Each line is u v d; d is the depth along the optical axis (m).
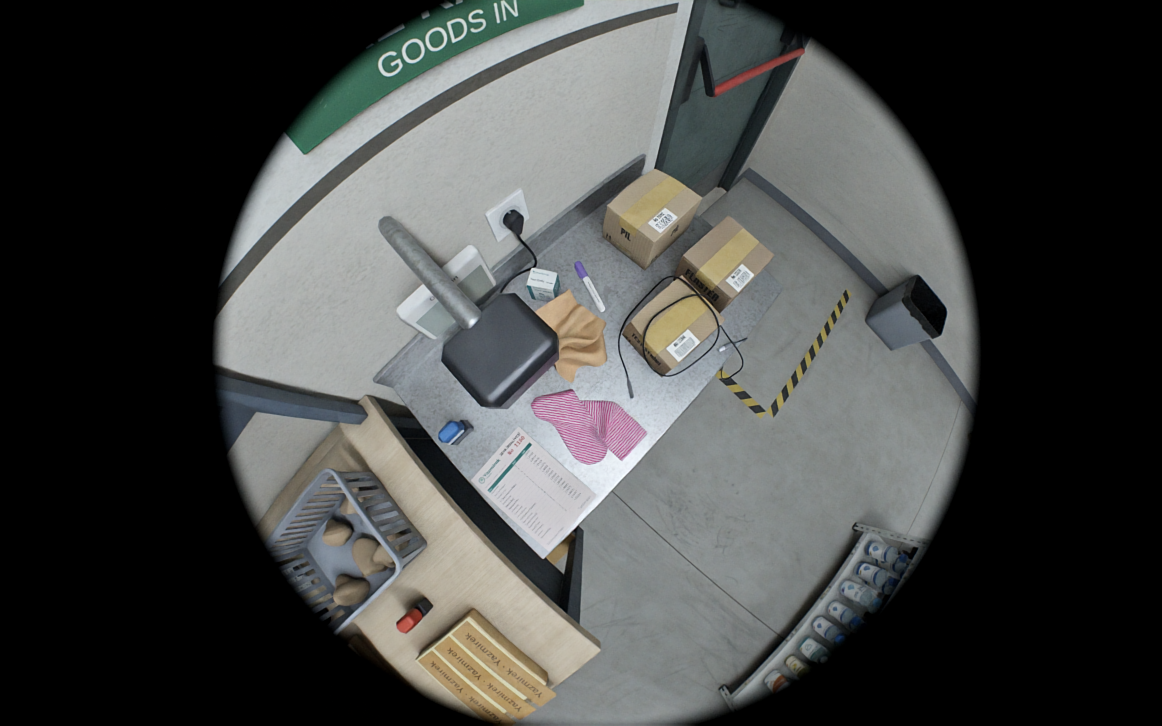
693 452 1.393
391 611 0.473
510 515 0.579
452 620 0.478
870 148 1.114
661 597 1.218
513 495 0.589
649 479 1.358
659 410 0.646
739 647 1.142
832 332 1.569
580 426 0.626
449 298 0.260
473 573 0.507
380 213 0.358
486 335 0.258
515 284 0.712
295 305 0.336
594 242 0.746
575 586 0.726
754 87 1.046
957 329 1.286
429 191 0.396
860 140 1.126
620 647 1.149
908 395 1.483
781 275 1.649
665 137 0.758
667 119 0.695
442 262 0.524
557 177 0.590
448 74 0.282
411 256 0.269
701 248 0.625
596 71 0.432
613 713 1.043
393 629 0.462
